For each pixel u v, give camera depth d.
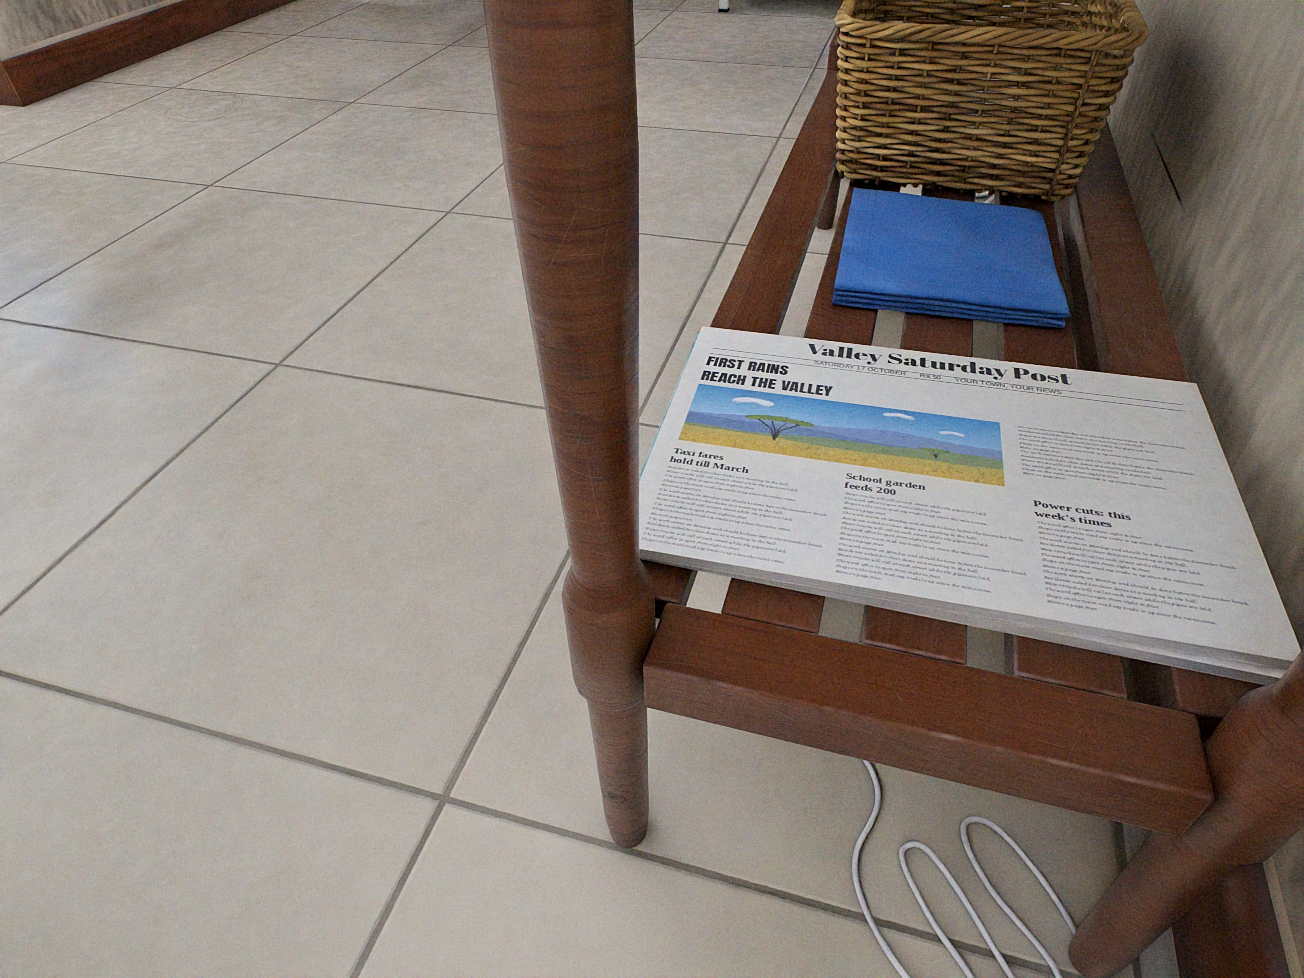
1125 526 0.390
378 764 0.538
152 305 0.990
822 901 0.469
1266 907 0.392
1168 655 0.343
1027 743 0.321
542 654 0.600
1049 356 0.519
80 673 0.595
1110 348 0.525
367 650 0.606
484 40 1.850
